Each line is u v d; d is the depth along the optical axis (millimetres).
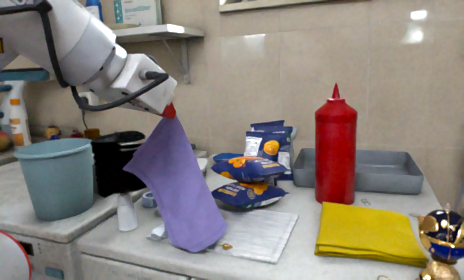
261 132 778
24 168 610
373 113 925
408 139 905
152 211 643
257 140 758
